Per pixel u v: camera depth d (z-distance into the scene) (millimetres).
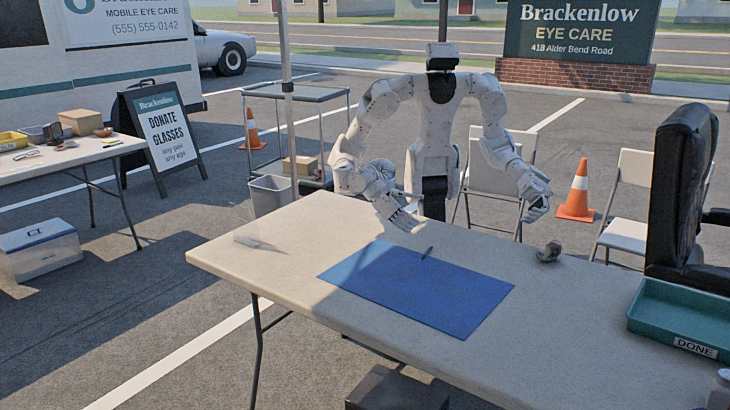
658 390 1134
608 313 1407
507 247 1779
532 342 1296
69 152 2958
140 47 5300
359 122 2026
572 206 3728
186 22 5672
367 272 1626
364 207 2131
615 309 1424
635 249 2351
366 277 1597
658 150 1659
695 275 1607
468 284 1550
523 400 1113
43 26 4469
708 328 1333
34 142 3104
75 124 3264
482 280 1570
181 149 4420
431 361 1237
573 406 1094
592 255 2665
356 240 1847
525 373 1191
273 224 1986
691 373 1183
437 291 1517
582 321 1375
